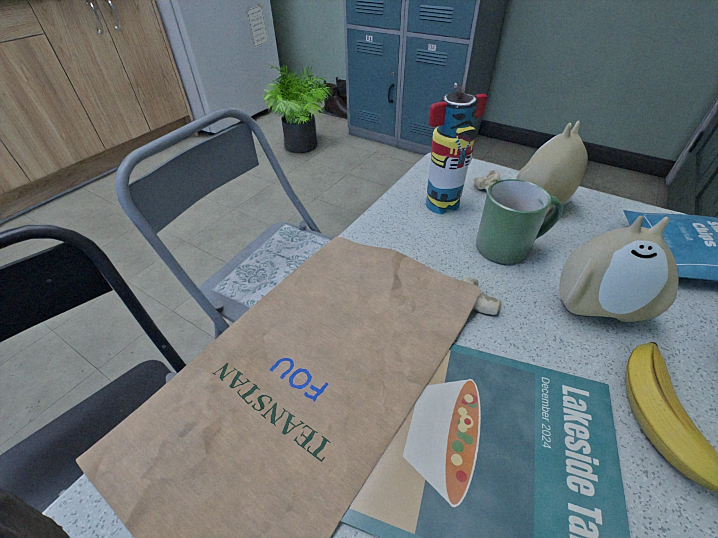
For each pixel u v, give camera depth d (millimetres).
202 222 1861
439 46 1891
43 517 240
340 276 528
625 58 1880
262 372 420
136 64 2080
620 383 407
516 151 2336
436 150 566
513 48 2117
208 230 1814
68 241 589
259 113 2839
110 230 1827
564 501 323
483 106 548
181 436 361
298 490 332
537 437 362
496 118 2396
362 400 391
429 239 587
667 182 2020
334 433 366
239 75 2484
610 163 2186
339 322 470
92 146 2048
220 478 344
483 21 1810
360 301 492
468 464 346
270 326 469
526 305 488
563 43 1980
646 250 382
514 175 720
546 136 2292
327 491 330
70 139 1950
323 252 566
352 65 2218
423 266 510
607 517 314
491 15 1872
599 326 462
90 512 328
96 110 2000
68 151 1962
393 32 1974
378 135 2414
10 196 1880
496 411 381
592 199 658
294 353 440
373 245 579
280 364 429
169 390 408
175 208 833
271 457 356
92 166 2144
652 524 315
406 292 490
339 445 358
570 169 552
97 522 322
